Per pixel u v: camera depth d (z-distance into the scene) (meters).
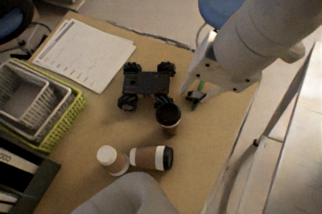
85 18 0.995
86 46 0.929
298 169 0.653
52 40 0.962
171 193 0.679
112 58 0.891
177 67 0.845
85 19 0.993
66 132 0.796
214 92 0.463
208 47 0.351
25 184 0.739
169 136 0.747
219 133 0.731
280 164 0.664
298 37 0.251
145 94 0.760
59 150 0.775
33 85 0.863
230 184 1.536
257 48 0.278
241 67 0.313
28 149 0.653
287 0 0.224
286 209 0.619
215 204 1.500
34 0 2.468
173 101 0.752
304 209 0.614
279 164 0.664
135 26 2.167
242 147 1.619
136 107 0.768
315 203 0.617
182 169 0.702
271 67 1.832
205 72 0.379
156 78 0.776
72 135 0.790
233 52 0.302
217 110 0.762
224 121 0.744
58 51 0.936
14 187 0.695
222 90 0.446
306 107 0.719
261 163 1.564
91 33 0.952
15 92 0.874
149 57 0.878
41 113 0.778
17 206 0.641
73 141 0.781
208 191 0.669
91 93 0.846
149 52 0.887
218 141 0.722
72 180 0.730
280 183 0.645
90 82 0.860
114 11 2.272
